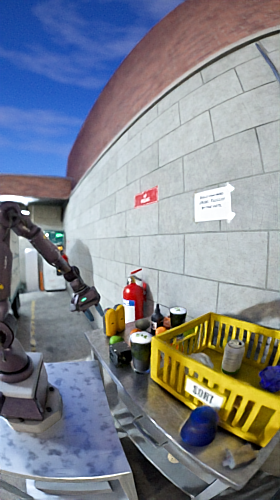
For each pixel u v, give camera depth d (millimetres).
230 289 704
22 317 2490
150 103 1093
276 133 471
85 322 2647
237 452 162
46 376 439
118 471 193
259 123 520
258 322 585
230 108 614
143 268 1268
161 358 578
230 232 703
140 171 1278
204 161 790
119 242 1588
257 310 594
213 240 778
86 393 485
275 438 171
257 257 603
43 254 468
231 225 697
